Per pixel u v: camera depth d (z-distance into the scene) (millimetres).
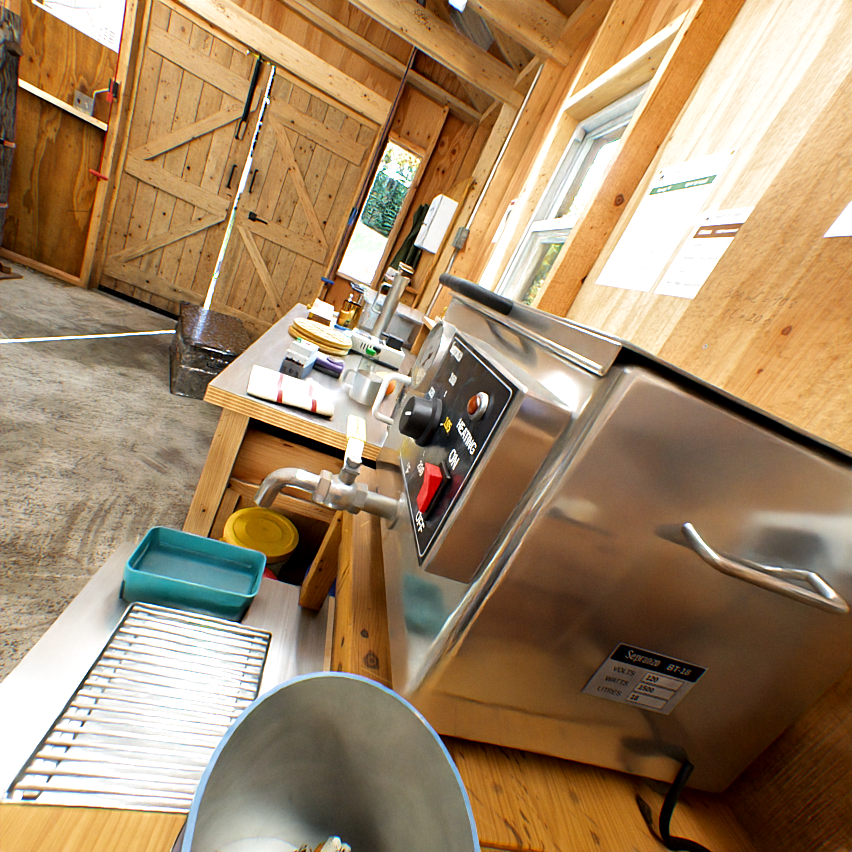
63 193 3203
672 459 224
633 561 247
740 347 531
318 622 689
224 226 3404
